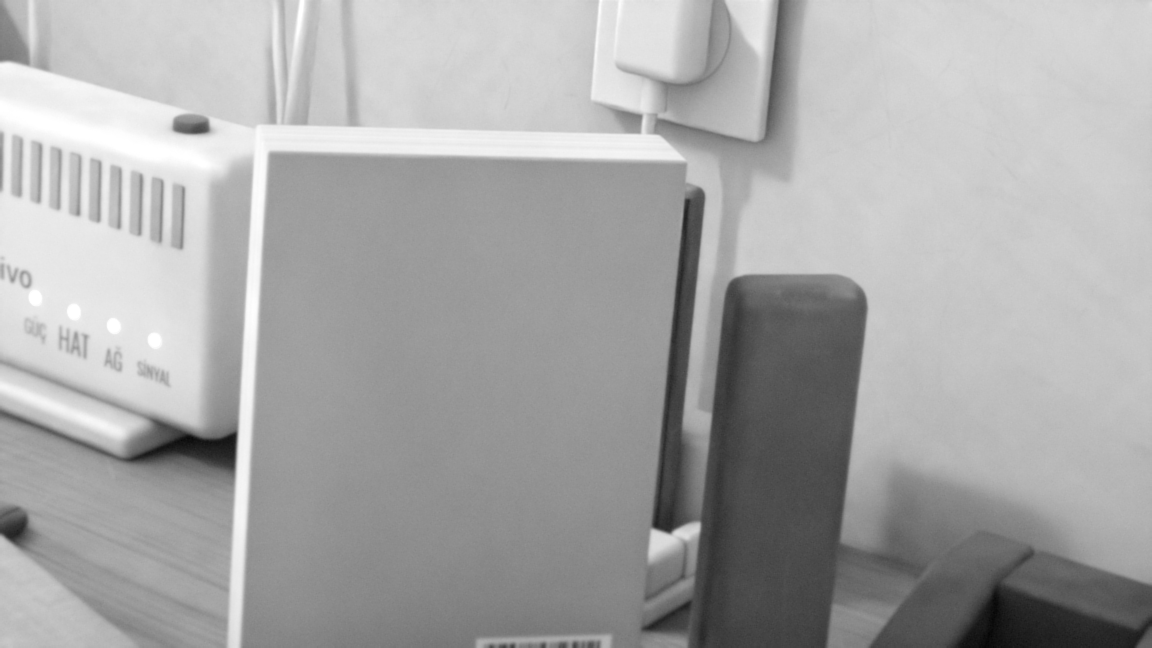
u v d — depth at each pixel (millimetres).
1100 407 887
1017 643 801
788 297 759
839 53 935
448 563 748
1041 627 795
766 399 763
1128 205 872
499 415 742
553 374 744
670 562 859
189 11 1134
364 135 736
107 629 799
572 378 746
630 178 737
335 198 714
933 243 920
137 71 1159
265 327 717
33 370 1011
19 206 999
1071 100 881
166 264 953
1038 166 892
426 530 744
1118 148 872
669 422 873
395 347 729
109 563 868
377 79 1072
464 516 746
